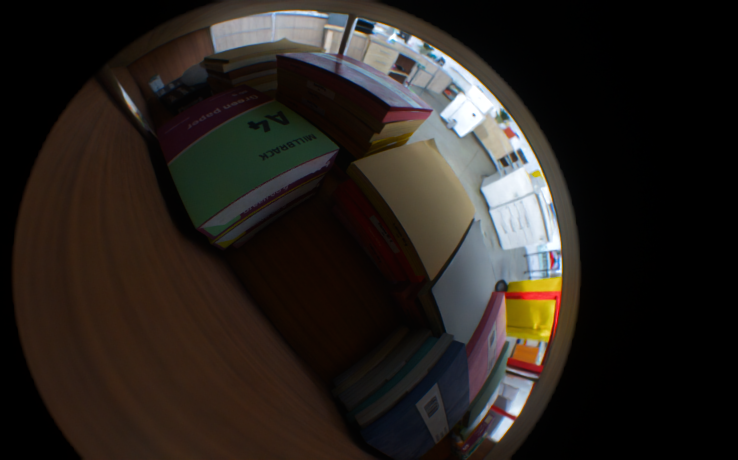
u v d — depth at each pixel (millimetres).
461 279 219
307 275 328
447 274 216
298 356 304
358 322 330
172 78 303
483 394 170
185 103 272
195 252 185
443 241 200
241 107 174
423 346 220
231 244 262
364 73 132
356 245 340
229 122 170
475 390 180
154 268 88
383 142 229
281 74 180
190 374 63
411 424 136
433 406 140
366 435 142
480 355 183
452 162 1003
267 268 323
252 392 97
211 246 278
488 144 1060
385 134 203
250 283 319
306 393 181
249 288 319
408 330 283
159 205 143
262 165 168
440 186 210
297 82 186
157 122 324
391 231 231
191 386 57
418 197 201
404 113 144
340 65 130
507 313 696
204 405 54
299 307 323
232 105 173
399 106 126
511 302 670
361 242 324
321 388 258
